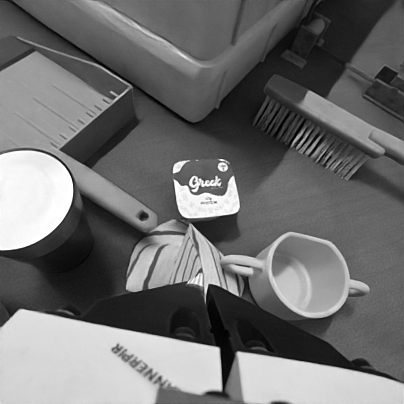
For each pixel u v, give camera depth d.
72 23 0.364
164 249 0.265
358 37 0.530
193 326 0.077
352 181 0.381
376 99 0.450
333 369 0.061
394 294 0.321
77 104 0.360
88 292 0.273
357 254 0.336
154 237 0.302
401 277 0.332
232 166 0.361
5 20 0.405
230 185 0.290
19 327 0.053
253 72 0.441
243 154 0.372
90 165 0.330
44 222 0.180
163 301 0.088
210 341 0.066
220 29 0.262
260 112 0.380
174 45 0.293
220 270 0.267
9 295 0.260
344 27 0.537
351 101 0.449
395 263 0.338
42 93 0.358
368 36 0.537
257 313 0.096
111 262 0.288
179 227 0.299
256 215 0.337
